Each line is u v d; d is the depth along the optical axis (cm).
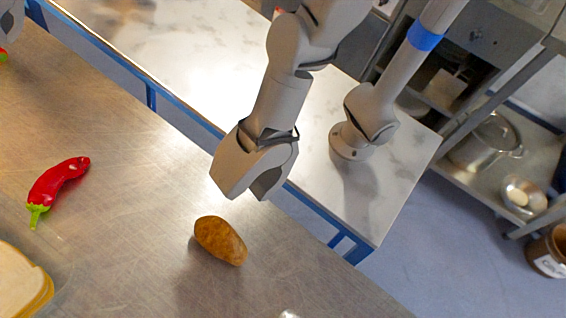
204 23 96.5
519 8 137.4
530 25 133.7
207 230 64.8
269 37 49.5
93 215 66.9
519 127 222.0
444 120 187.7
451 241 190.9
